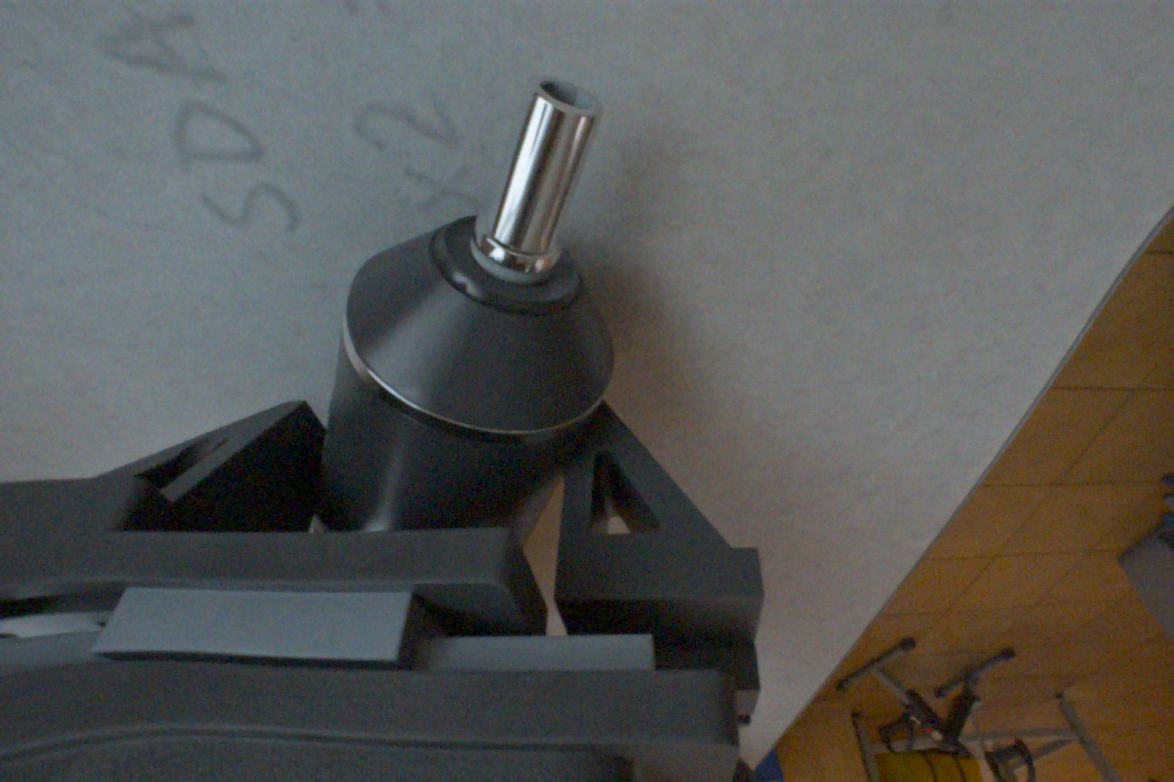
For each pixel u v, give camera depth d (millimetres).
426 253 98
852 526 200
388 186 114
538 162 86
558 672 67
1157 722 2958
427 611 81
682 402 157
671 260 128
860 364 151
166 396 146
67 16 93
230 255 121
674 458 172
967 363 153
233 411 150
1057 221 126
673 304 136
